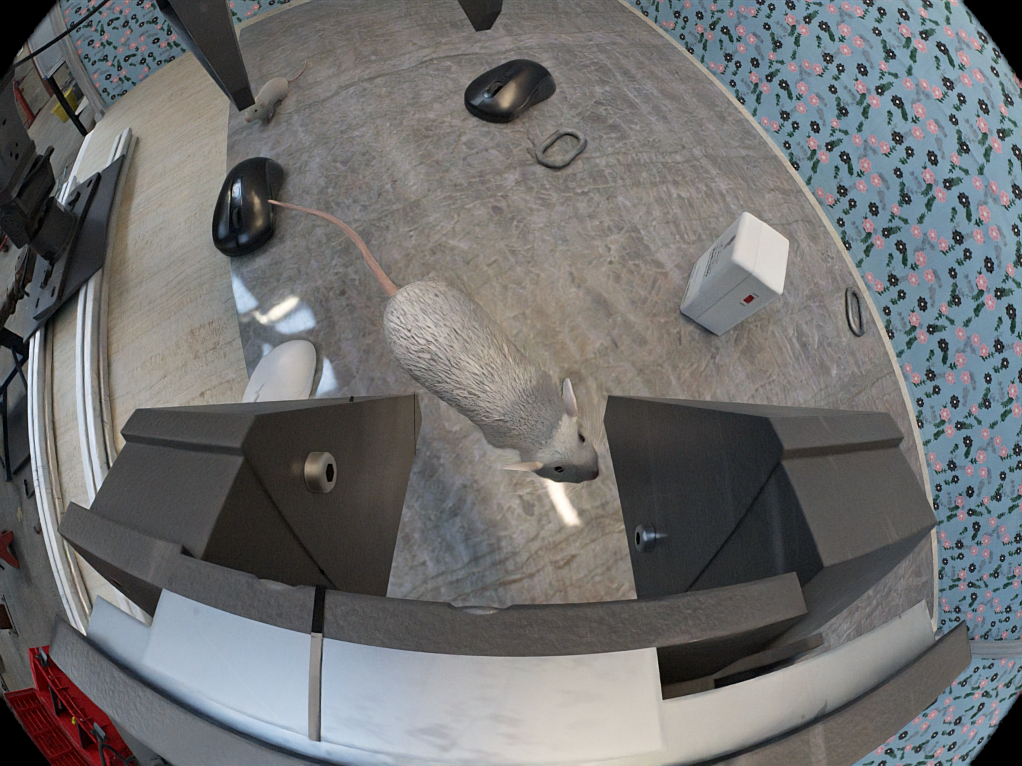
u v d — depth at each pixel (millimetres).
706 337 325
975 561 222
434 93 365
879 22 143
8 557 576
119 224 302
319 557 58
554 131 363
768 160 395
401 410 112
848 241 370
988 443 216
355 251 314
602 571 276
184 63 379
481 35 401
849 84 247
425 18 408
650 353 316
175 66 378
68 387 256
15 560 624
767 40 311
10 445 742
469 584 266
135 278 291
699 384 314
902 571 292
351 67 371
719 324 309
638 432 98
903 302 318
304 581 52
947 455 288
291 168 329
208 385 278
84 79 234
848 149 304
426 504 276
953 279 233
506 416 116
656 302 327
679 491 71
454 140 349
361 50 381
